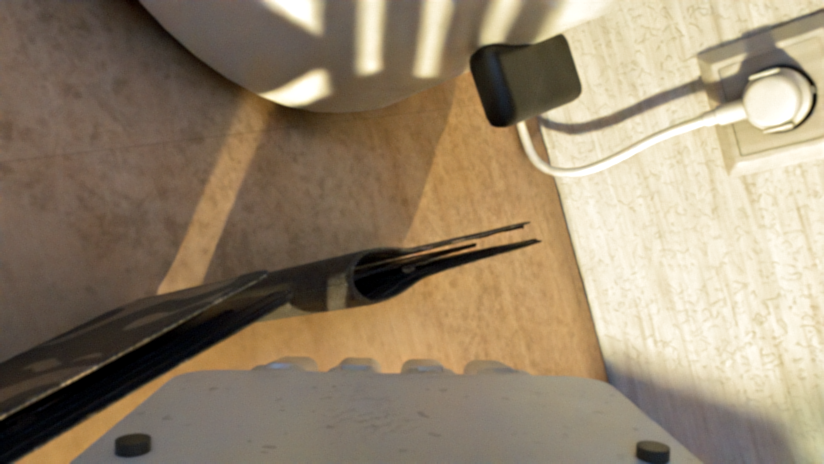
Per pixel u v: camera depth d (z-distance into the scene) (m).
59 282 0.236
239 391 0.111
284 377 0.120
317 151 0.337
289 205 0.318
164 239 0.268
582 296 0.508
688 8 0.432
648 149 0.466
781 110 0.380
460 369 0.388
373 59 0.260
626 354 0.508
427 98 0.411
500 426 0.098
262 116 0.315
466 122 0.437
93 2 0.264
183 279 0.271
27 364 0.189
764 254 0.433
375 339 0.343
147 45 0.278
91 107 0.256
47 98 0.244
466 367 0.212
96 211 0.250
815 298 0.420
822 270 0.415
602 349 0.519
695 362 0.476
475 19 0.234
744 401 0.460
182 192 0.278
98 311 0.244
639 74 0.459
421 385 0.118
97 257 0.247
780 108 0.380
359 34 0.244
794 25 0.393
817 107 0.390
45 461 0.223
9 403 0.142
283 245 0.311
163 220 0.269
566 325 0.483
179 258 0.271
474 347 0.401
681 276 0.470
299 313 0.236
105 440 0.088
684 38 0.437
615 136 0.479
